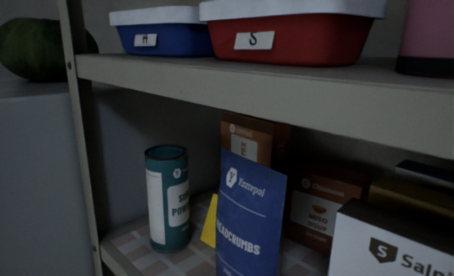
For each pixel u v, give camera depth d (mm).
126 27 441
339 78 177
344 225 261
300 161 549
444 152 145
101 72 393
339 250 269
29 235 498
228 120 614
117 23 441
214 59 366
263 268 378
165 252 518
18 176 468
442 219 272
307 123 194
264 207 362
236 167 404
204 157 735
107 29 1104
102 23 1088
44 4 955
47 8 963
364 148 579
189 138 689
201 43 402
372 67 269
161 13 375
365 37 276
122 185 597
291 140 693
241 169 396
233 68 237
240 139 597
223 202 414
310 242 532
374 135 166
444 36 179
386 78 181
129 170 600
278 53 274
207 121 715
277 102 207
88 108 506
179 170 484
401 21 494
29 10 932
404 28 207
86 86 496
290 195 536
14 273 495
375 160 569
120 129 568
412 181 352
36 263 516
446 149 144
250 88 222
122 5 1090
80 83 489
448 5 175
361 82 165
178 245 521
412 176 351
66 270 556
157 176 478
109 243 544
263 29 278
